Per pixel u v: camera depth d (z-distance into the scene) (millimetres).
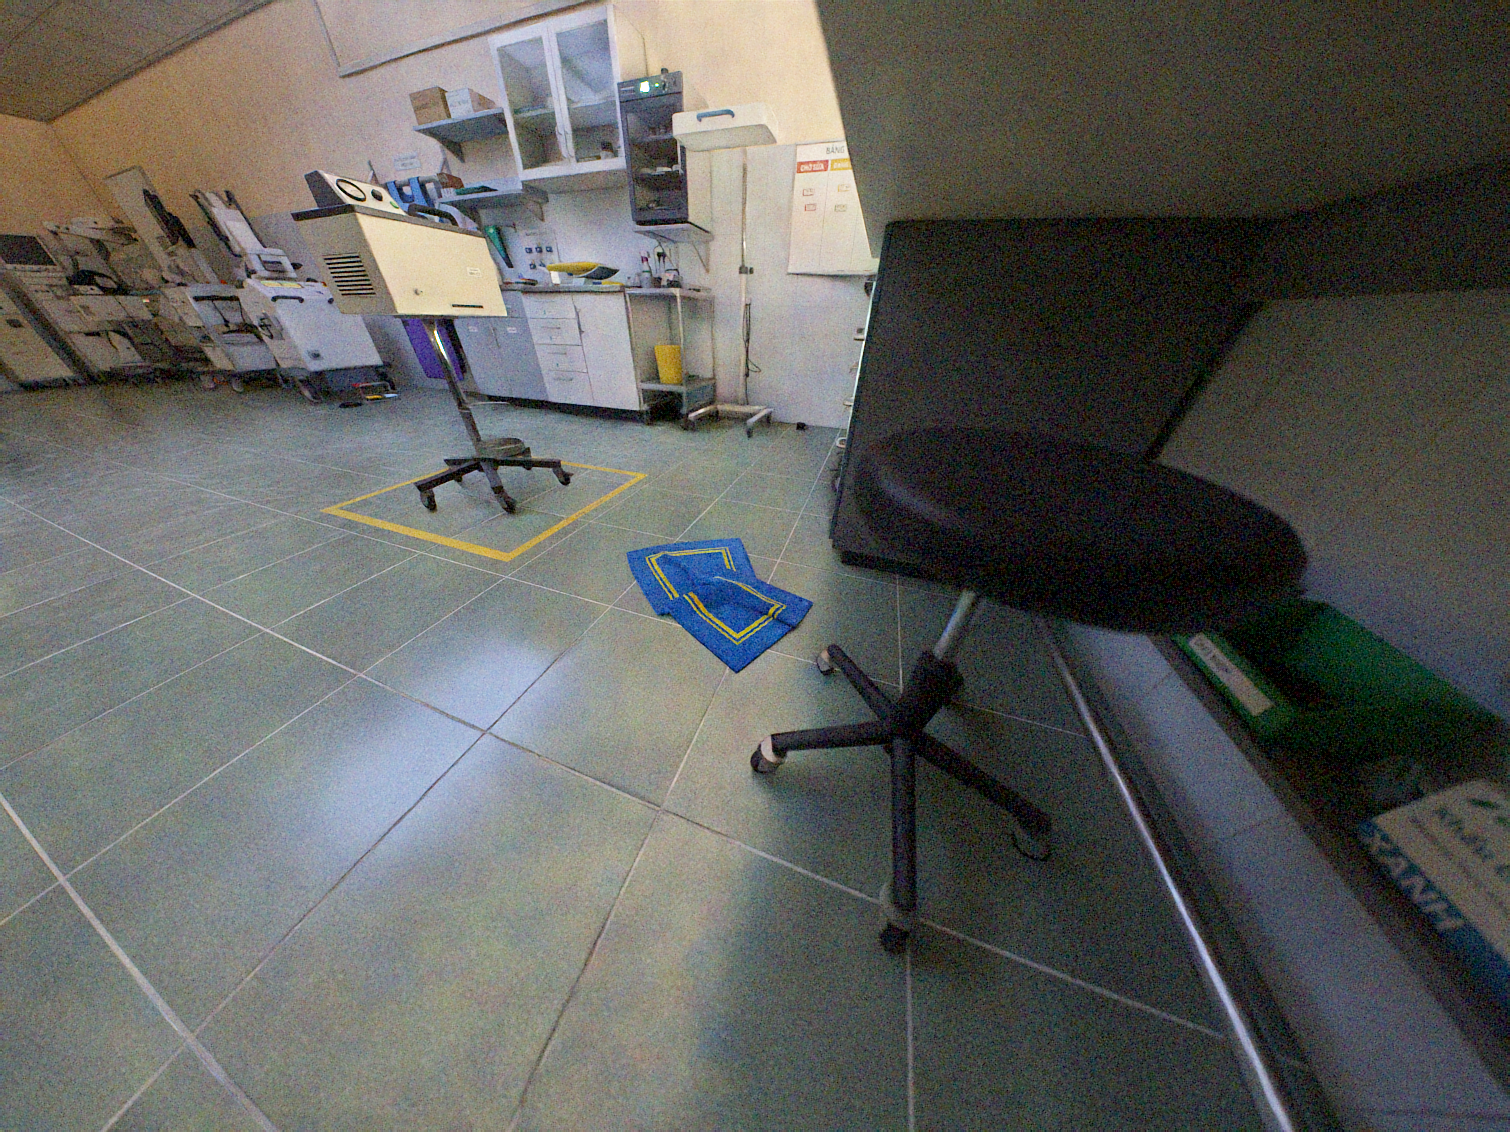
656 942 448
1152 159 401
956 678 683
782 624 938
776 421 2915
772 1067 371
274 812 545
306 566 1092
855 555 1162
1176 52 246
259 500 1474
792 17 1738
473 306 1217
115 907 440
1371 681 366
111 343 3947
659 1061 371
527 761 630
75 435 2253
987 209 604
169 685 722
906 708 515
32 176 3613
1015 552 214
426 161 2655
